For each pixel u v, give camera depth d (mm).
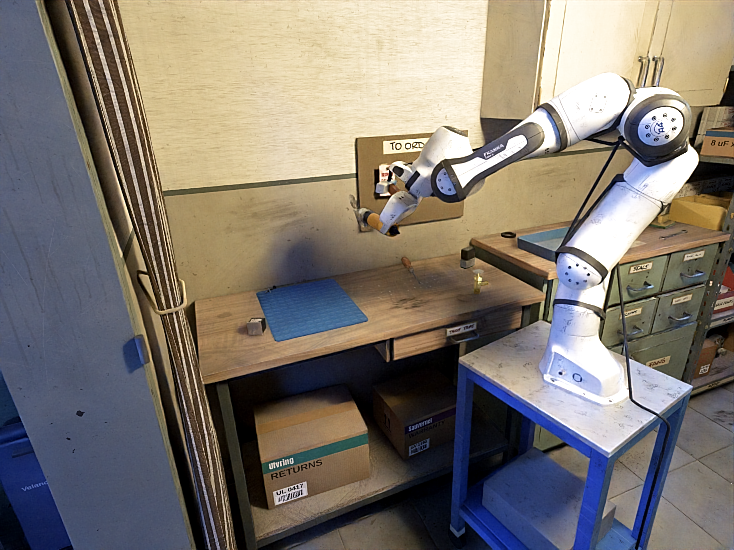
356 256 1673
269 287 1561
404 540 1565
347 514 1666
